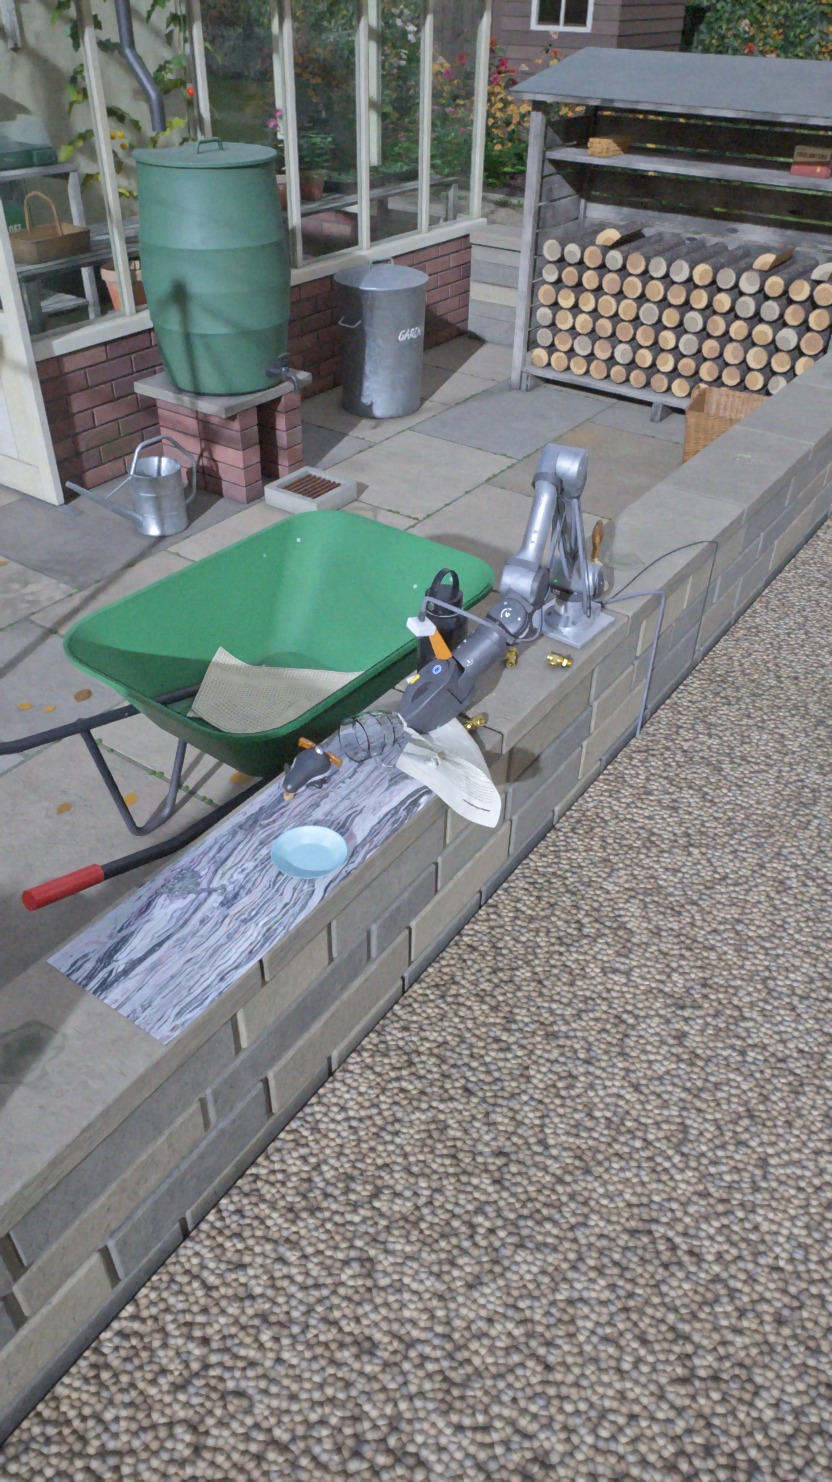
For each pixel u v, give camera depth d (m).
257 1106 1.622
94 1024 1.318
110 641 2.139
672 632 2.602
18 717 2.784
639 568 2.352
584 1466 1.329
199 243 3.354
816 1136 1.713
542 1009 1.912
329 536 2.515
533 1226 1.582
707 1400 1.393
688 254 4.423
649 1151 1.686
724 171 4.130
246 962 1.403
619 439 4.520
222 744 1.884
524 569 1.703
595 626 2.119
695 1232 1.579
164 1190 1.474
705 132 4.458
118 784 2.565
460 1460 1.332
